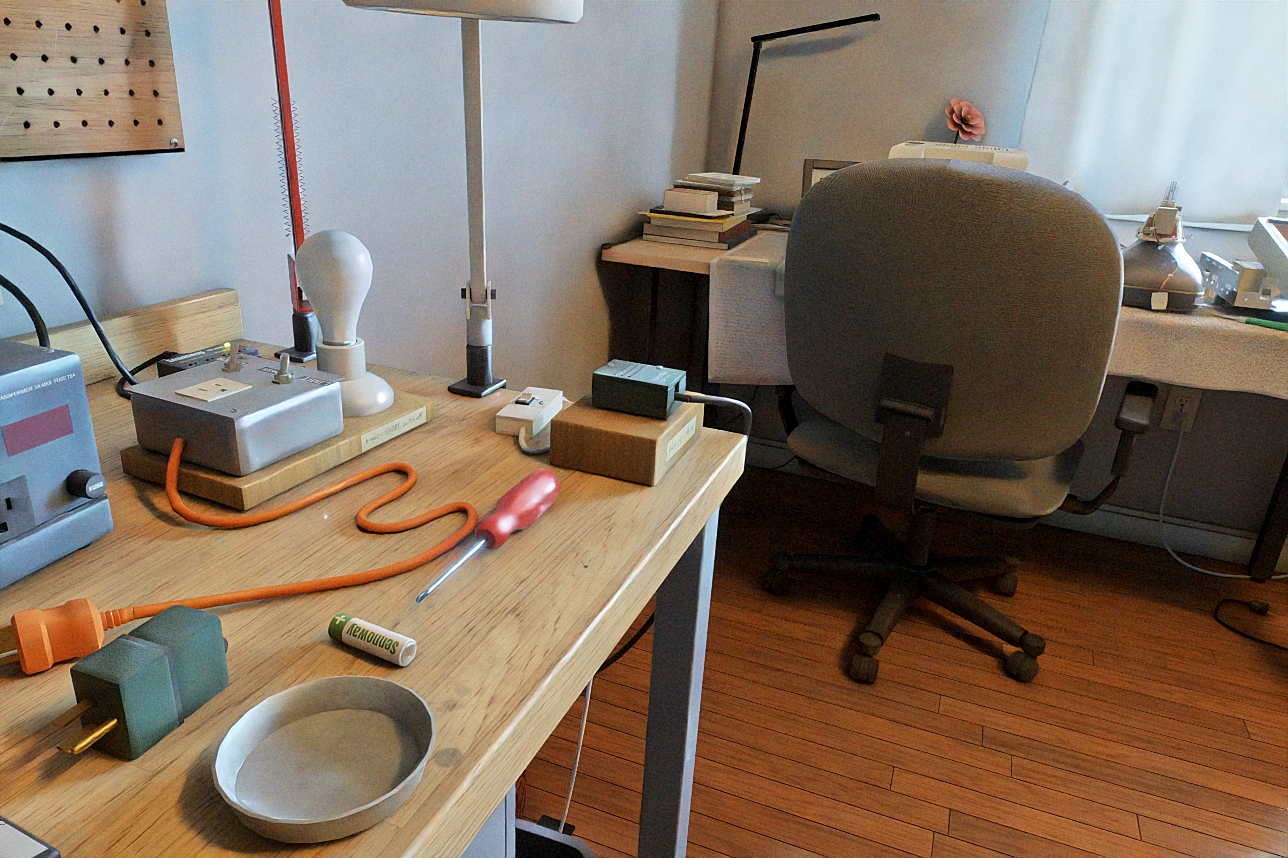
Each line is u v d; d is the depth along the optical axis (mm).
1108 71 2017
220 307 934
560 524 609
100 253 820
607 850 1311
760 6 2271
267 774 378
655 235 1956
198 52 879
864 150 2292
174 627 405
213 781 375
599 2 1671
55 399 499
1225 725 1662
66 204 782
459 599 515
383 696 412
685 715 833
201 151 903
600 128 1777
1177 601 2076
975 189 1319
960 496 1568
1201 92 1933
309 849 345
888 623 1758
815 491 2536
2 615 476
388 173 1186
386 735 403
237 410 588
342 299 695
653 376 702
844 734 1579
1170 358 1511
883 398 1532
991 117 2160
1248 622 2007
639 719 1585
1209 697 1740
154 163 856
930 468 1614
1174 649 1889
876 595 2025
